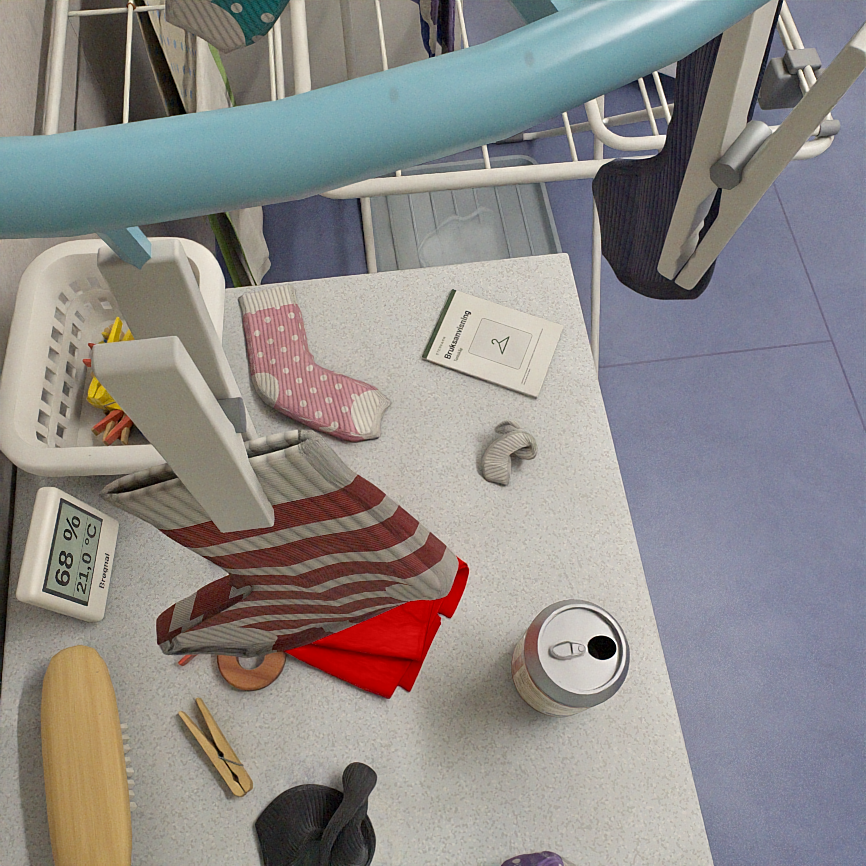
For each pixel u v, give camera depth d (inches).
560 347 27.93
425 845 21.87
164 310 4.58
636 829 22.07
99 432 25.93
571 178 29.95
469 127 3.35
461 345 27.74
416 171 73.43
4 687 23.37
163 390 4.23
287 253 70.92
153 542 25.10
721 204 6.50
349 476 6.45
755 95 9.54
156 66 38.19
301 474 6.12
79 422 26.40
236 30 16.23
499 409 26.99
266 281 69.76
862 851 52.93
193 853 21.75
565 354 27.83
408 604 23.77
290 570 8.01
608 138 29.65
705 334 68.10
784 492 62.64
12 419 23.03
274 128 3.16
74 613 22.76
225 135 3.15
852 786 54.46
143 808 22.16
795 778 54.62
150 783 22.41
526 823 22.11
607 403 65.49
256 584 8.79
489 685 23.52
